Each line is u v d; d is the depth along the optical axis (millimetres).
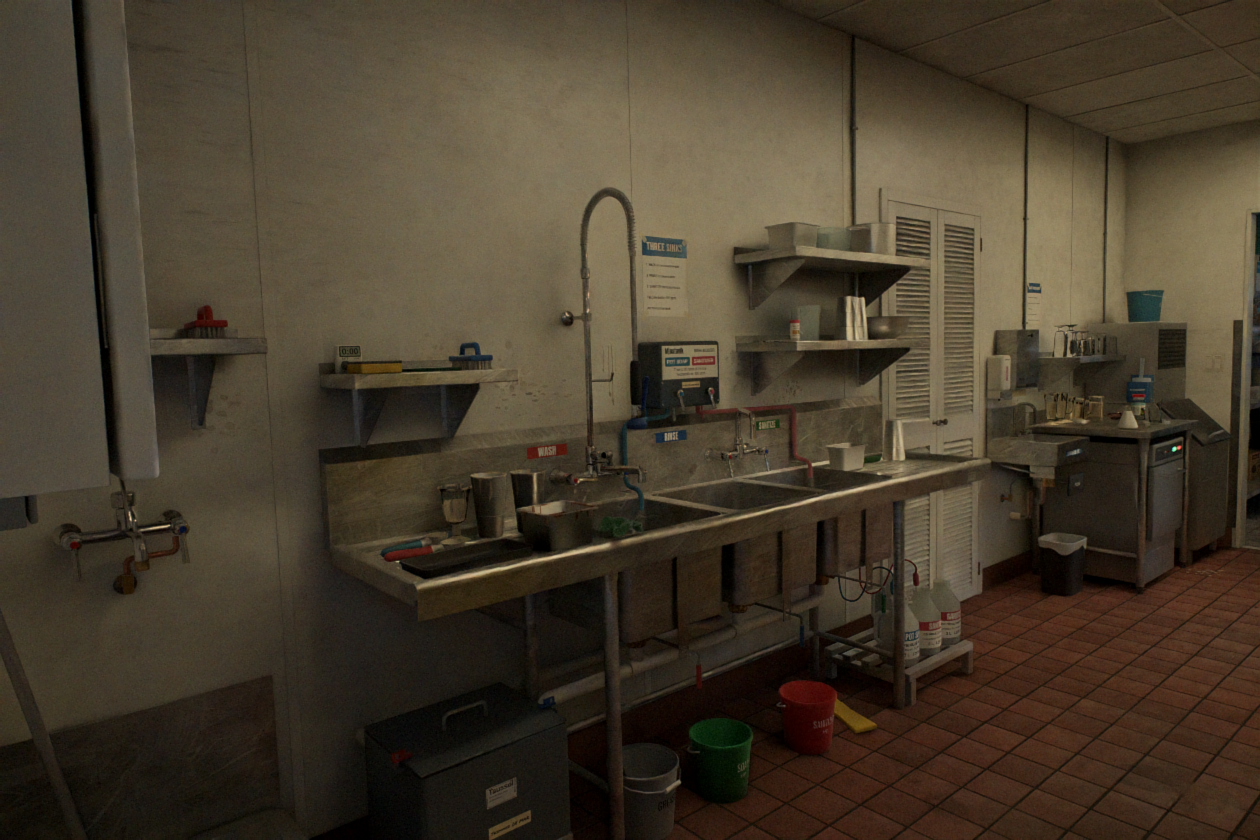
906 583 4012
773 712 3102
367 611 2221
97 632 1815
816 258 2995
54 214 346
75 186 350
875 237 3317
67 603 1776
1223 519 5235
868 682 3355
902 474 3146
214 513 1960
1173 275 5490
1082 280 5252
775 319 3283
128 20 1801
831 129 3466
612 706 2150
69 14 346
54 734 1763
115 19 358
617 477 2709
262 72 1986
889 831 2321
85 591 1797
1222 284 5284
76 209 351
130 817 1864
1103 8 3315
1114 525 4535
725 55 3029
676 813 2441
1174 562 5022
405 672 2302
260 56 1982
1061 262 5032
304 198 2064
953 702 3146
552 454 2532
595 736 2757
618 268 2741
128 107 363
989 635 3855
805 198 3373
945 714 3045
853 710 3100
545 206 2539
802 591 3479
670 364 2752
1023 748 2774
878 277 3555
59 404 350
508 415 2485
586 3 2606
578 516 2089
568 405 2631
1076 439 4370
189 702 1934
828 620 3611
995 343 4516
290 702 2095
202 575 1949
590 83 2631
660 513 2633
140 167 1829
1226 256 5256
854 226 3356
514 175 2461
